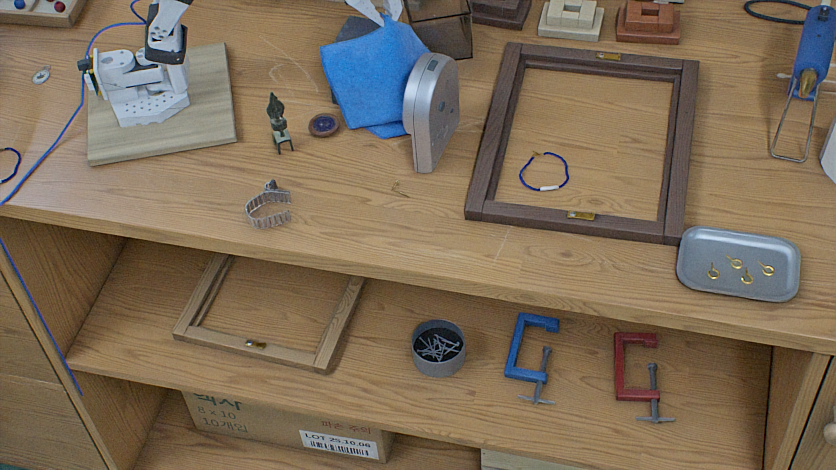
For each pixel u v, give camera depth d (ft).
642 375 5.413
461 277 4.229
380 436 6.347
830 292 4.093
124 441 6.490
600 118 4.708
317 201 4.506
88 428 6.145
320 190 4.542
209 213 4.498
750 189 4.420
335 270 4.381
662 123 4.670
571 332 5.591
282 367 5.556
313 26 5.177
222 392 5.489
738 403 5.289
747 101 4.722
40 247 5.290
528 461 6.052
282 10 5.261
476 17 5.092
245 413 6.481
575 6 5.021
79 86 5.010
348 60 4.611
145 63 4.675
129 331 5.744
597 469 5.161
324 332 5.639
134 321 5.781
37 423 6.259
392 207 4.464
